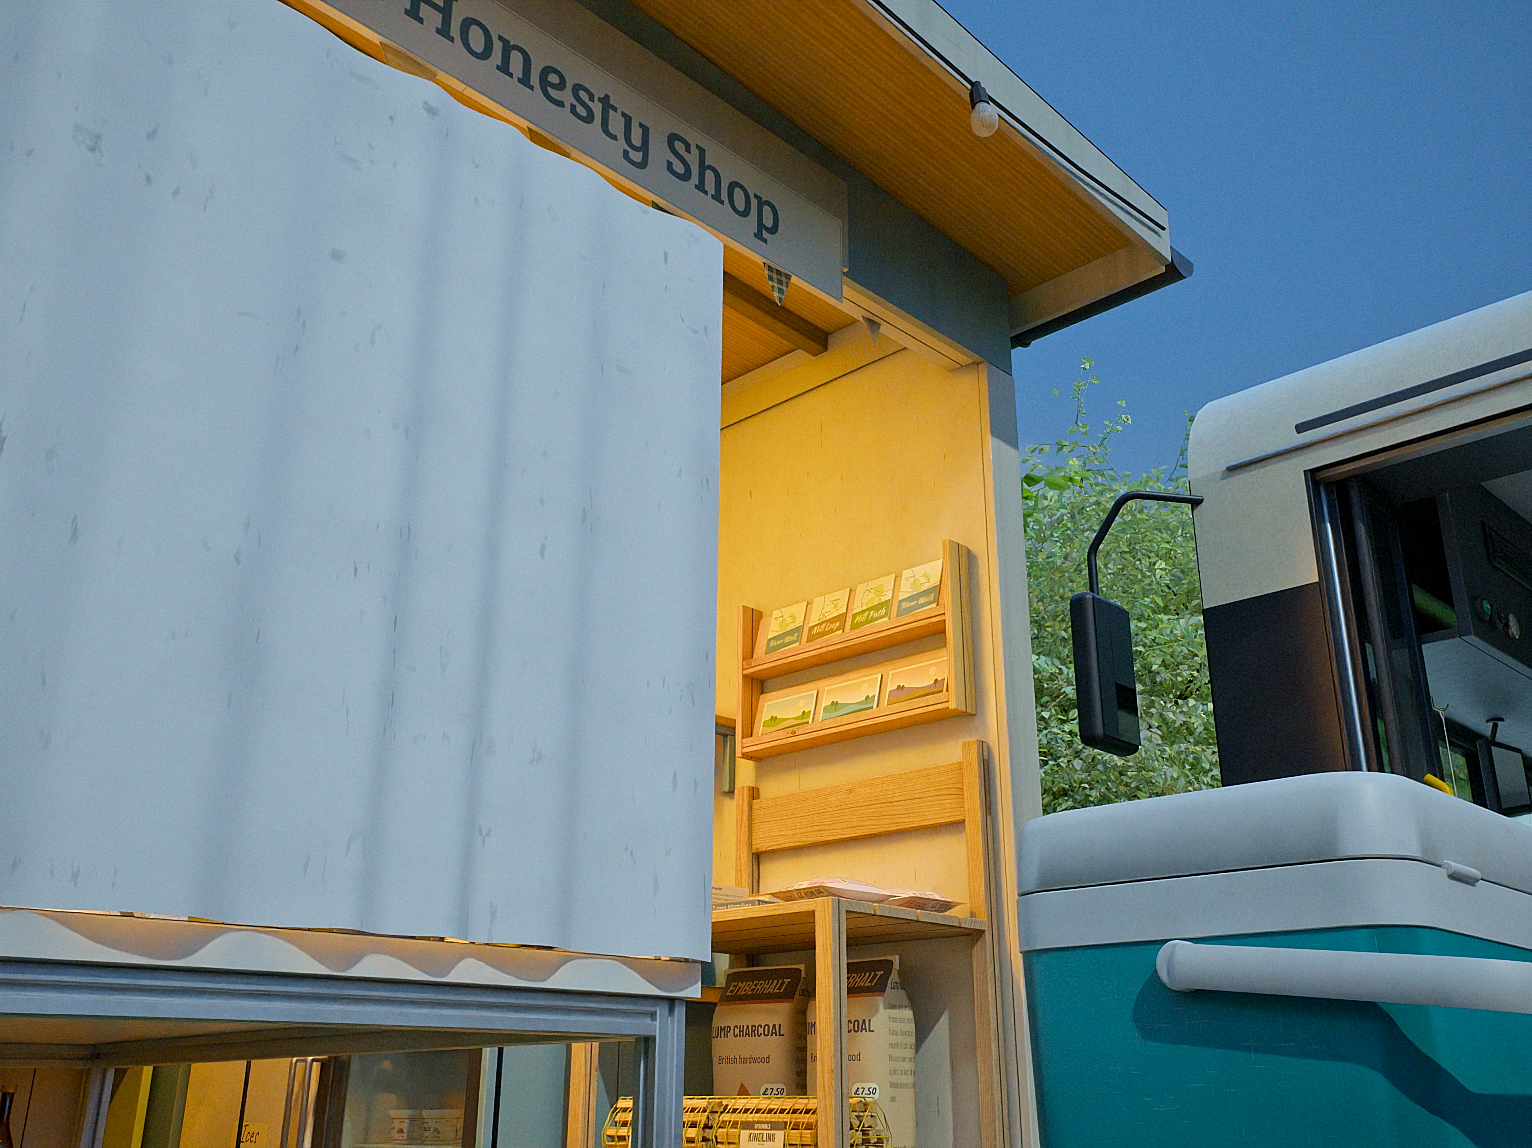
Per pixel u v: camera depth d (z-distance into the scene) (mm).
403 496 1224
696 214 2271
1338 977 746
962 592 2700
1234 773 3095
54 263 1073
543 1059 2529
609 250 1492
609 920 1288
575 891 1264
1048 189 2707
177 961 1025
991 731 2605
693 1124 2356
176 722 1041
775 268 2545
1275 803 808
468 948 1188
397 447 1231
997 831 2541
